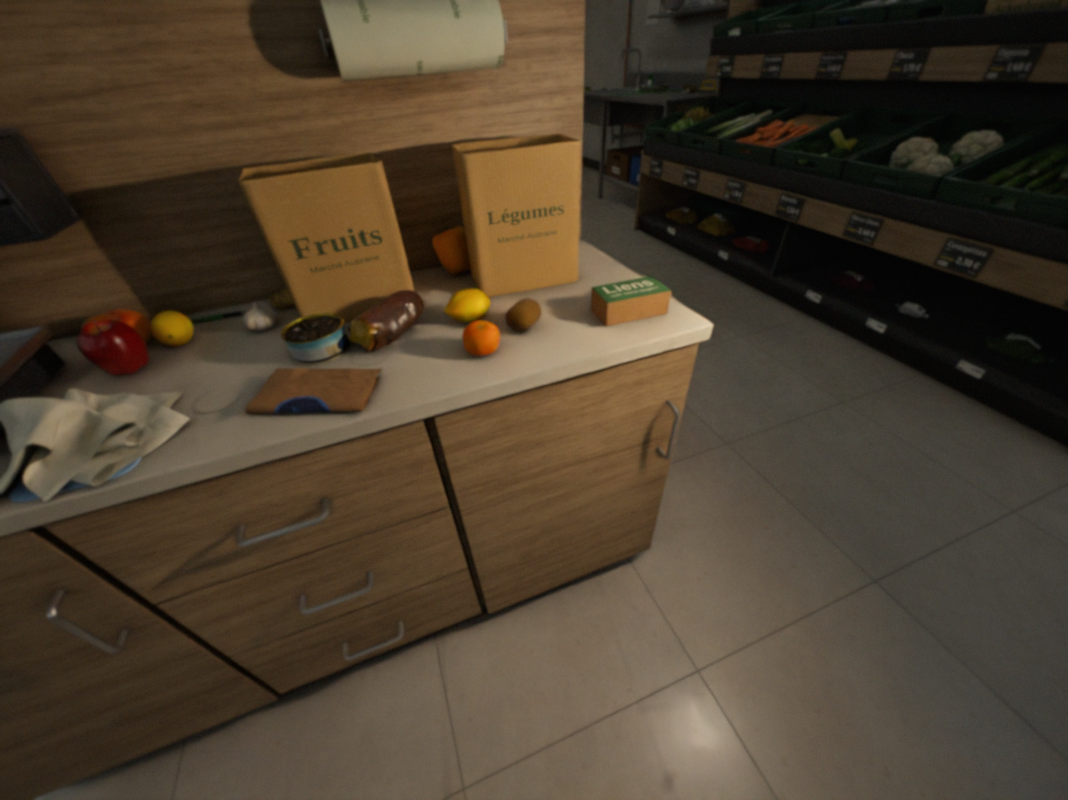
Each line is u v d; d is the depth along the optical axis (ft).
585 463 2.741
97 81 2.077
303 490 2.043
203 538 1.999
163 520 1.863
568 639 3.616
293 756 3.103
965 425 5.282
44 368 2.189
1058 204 4.389
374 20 2.049
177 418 1.864
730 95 10.037
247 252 2.727
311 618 2.673
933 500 4.471
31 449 1.833
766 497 4.621
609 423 2.585
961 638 3.451
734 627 3.614
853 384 6.022
